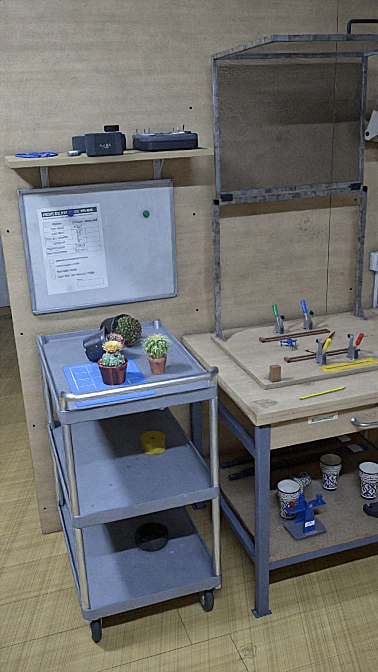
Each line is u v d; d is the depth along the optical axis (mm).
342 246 2548
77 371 1989
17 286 2195
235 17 2140
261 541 1999
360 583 2226
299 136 2235
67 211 2158
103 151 1899
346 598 2162
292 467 2528
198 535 2242
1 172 2064
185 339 2399
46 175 2054
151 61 2101
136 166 2193
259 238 2423
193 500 1911
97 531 2304
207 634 2038
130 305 2346
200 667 1922
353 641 1992
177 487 1964
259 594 2067
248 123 2269
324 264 2548
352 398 1901
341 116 2371
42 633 2066
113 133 1893
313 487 2395
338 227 2515
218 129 2131
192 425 2539
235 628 2057
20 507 2716
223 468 2535
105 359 1864
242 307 2493
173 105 2167
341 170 2322
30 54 1983
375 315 2581
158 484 1983
